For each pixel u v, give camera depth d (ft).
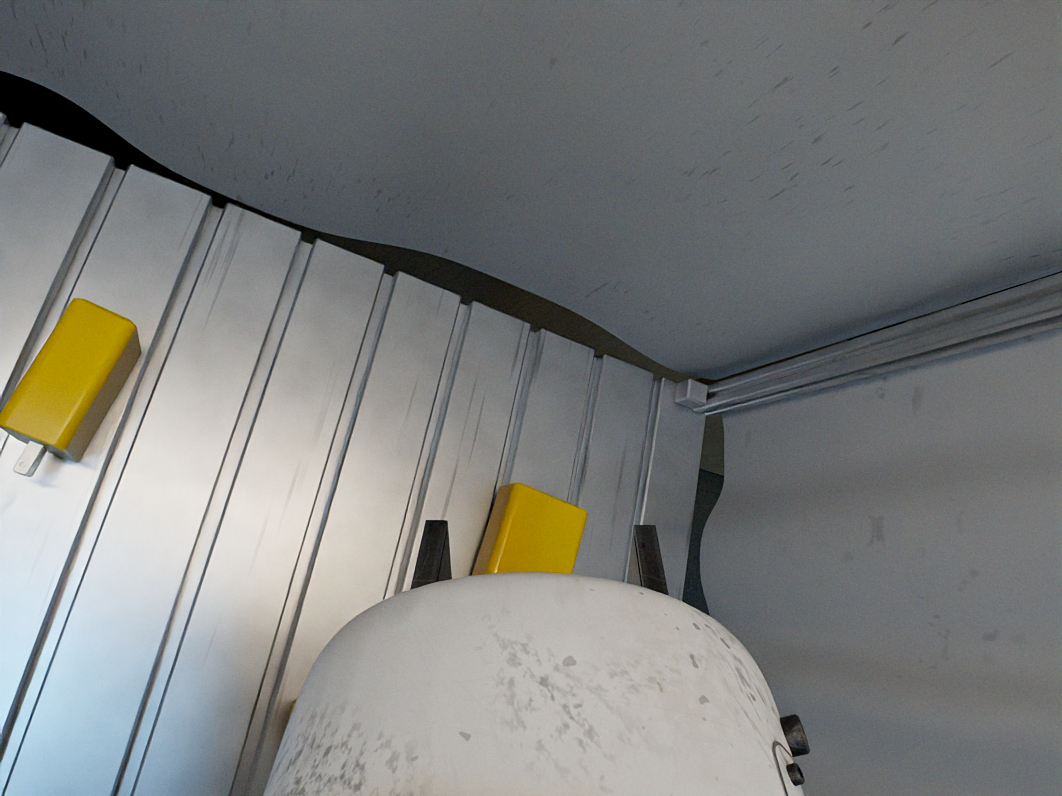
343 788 0.253
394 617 0.322
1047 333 1.202
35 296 1.228
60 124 3.762
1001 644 1.134
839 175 1.097
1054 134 0.912
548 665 0.282
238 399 1.355
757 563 1.615
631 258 1.470
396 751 0.258
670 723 0.269
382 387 1.494
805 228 1.231
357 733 0.272
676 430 1.840
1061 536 1.059
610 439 1.739
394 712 0.273
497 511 1.509
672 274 1.486
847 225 1.189
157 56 1.075
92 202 1.303
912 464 1.375
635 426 1.782
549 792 0.237
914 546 1.274
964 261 1.179
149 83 1.146
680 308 1.591
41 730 1.114
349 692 0.293
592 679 0.278
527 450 1.626
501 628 0.299
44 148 1.279
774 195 1.180
